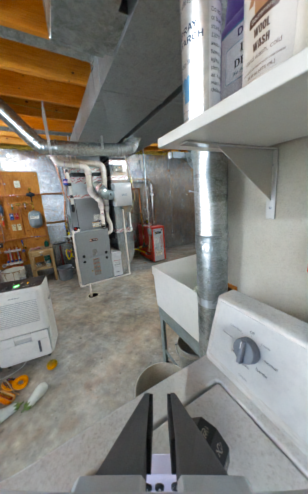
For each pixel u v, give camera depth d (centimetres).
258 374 40.5
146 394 11.4
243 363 41.2
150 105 158.8
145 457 7.8
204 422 32.5
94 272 320.0
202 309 64.8
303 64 17.3
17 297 154.5
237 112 24.4
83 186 307.0
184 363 142.2
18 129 189.3
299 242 47.5
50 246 352.1
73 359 169.6
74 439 37.4
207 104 32.3
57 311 246.7
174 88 136.5
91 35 91.7
